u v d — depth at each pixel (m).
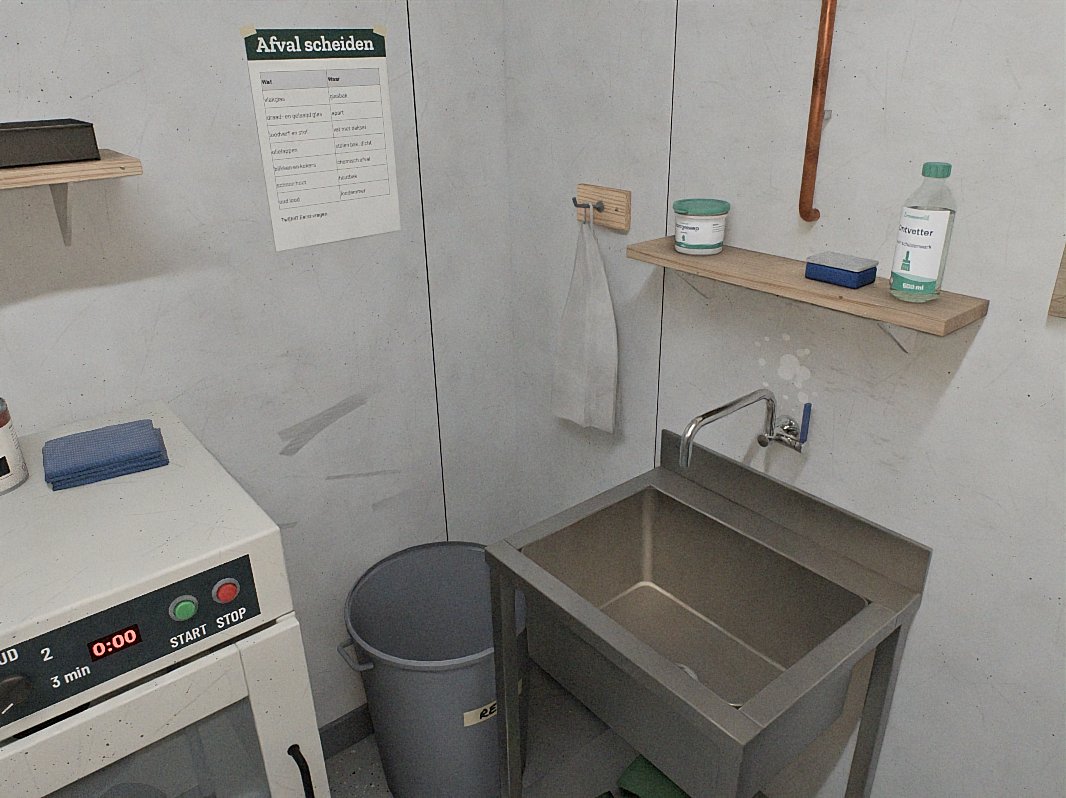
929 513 1.280
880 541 1.351
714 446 1.618
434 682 1.697
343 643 1.784
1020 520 1.166
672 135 1.485
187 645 1.060
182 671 1.053
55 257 1.358
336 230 1.673
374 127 1.656
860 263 1.176
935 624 1.325
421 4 1.641
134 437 1.293
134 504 1.159
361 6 1.562
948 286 1.157
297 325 1.685
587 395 1.768
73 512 1.141
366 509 1.953
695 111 1.429
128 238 1.422
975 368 1.159
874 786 1.525
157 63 1.366
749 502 1.565
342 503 1.901
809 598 1.408
